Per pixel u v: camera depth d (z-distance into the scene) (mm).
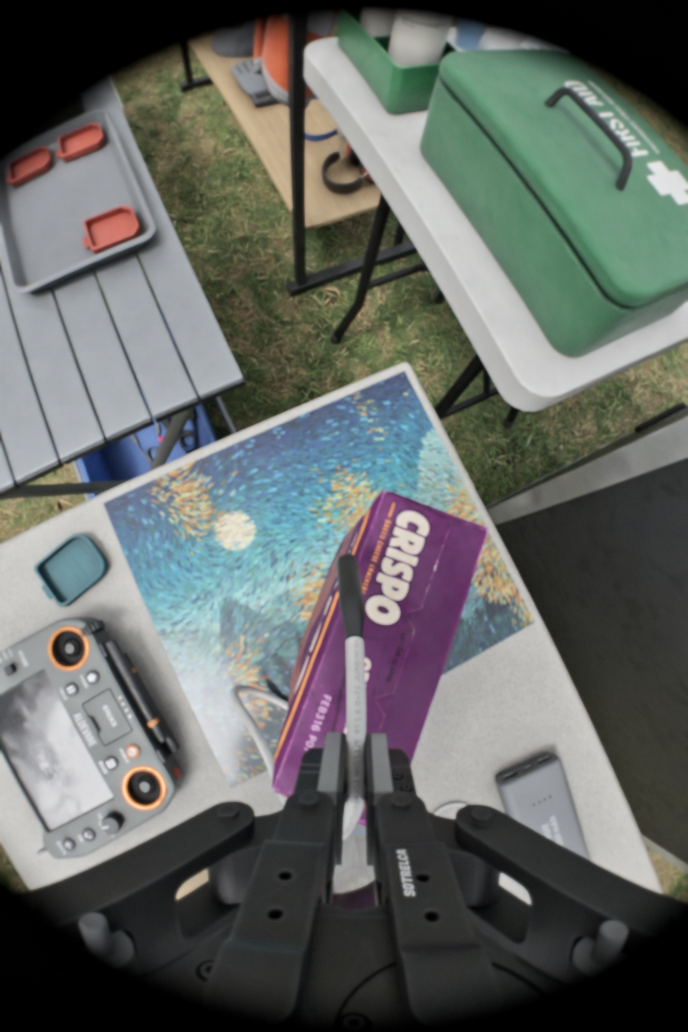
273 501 435
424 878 74
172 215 1217
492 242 469
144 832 378
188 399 442
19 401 423
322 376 1202
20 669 354
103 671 363
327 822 95
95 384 434
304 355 1205
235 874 90
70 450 422
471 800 414
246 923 61
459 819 96
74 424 426
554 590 609
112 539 414
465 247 482
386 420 460
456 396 808
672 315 502
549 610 648
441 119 430
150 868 77
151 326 449
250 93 1058
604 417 1280
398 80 453
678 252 367
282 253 1245
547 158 366
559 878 76
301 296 1231
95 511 416
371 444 454
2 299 436
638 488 384
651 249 363
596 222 360
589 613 549
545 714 434
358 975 57
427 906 66
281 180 1042
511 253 452
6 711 351
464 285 474
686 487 333
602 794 428
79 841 338
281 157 1053
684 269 365
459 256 479
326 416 453
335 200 1048
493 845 87
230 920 88
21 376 427
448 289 505
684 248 369
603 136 382
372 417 459
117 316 447
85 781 350
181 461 433
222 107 1296
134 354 443
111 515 416
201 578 417
